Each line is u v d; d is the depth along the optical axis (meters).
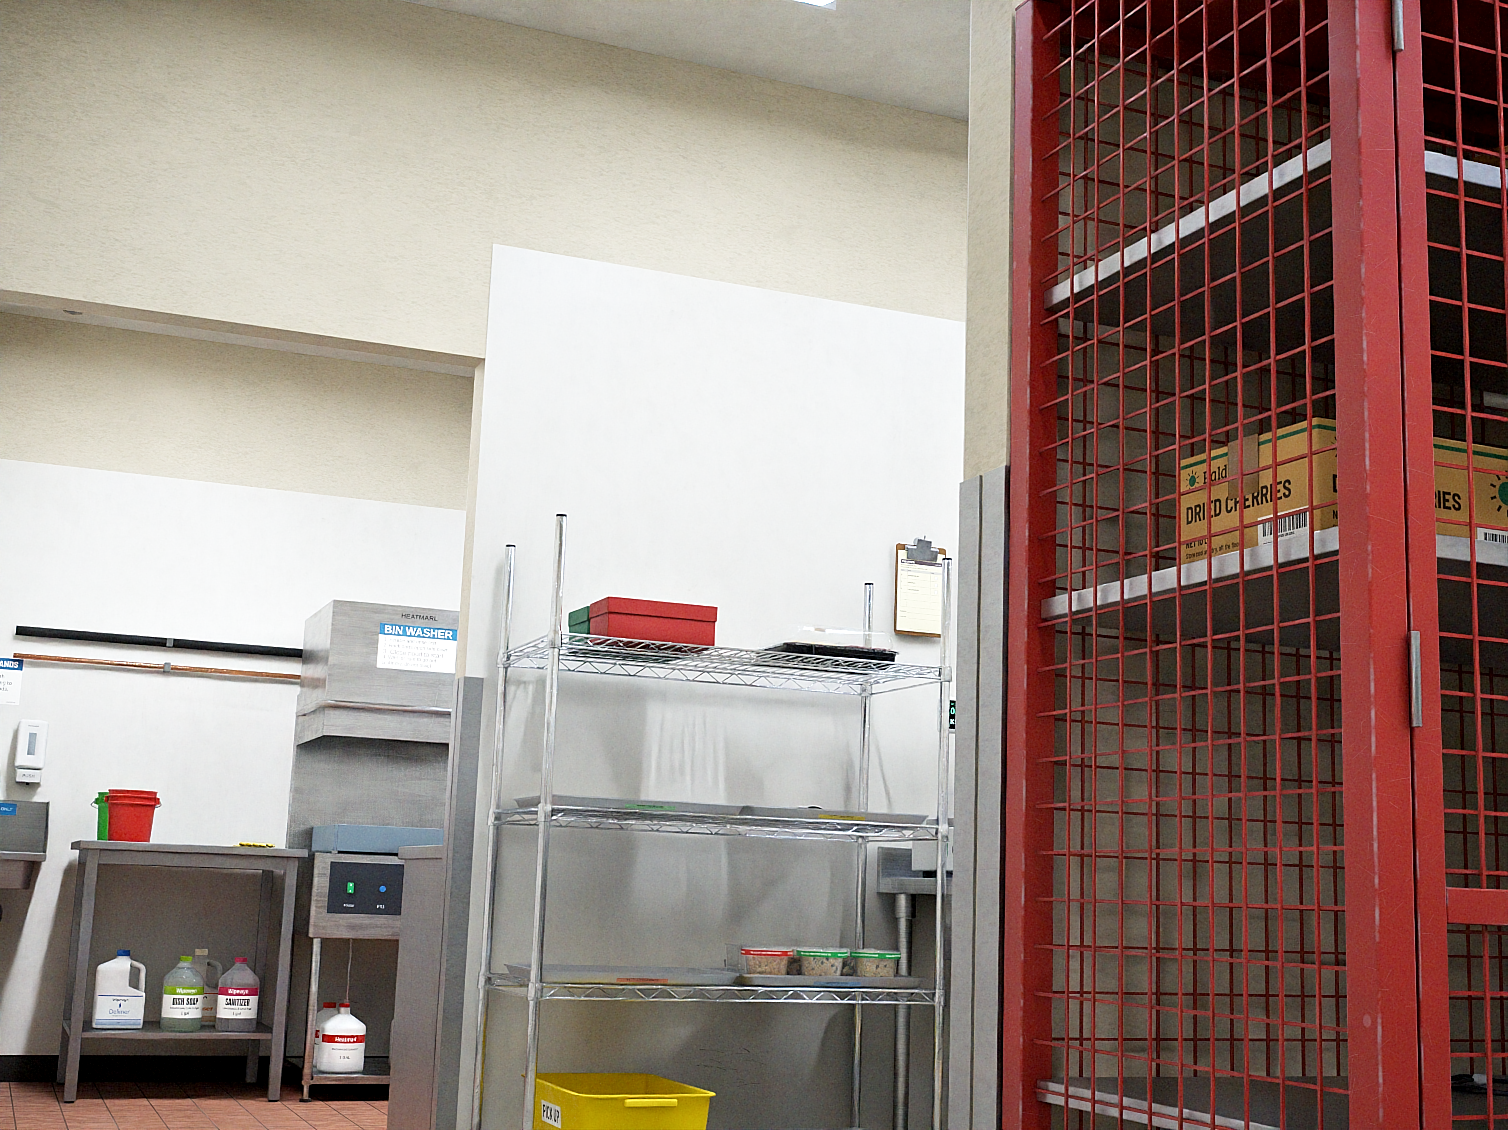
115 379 7.608
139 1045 7.265
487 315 4.676
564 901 4.526
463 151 4.717
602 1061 4.503
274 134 4.535
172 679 7.516
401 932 5.082
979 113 2.297
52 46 4.362
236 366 7.805
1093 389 2.209
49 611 7.375
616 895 4.578
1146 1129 2.088
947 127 5.288
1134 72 2.274
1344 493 1.595
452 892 4.424
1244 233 1.879
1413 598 1.569
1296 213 1.820
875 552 4.994
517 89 4.799
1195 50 2.297
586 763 4.599
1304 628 2.078
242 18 4.547
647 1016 4.563
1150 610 1.871
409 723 7.102
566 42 4.872
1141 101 2.301
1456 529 1.858
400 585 7.931
